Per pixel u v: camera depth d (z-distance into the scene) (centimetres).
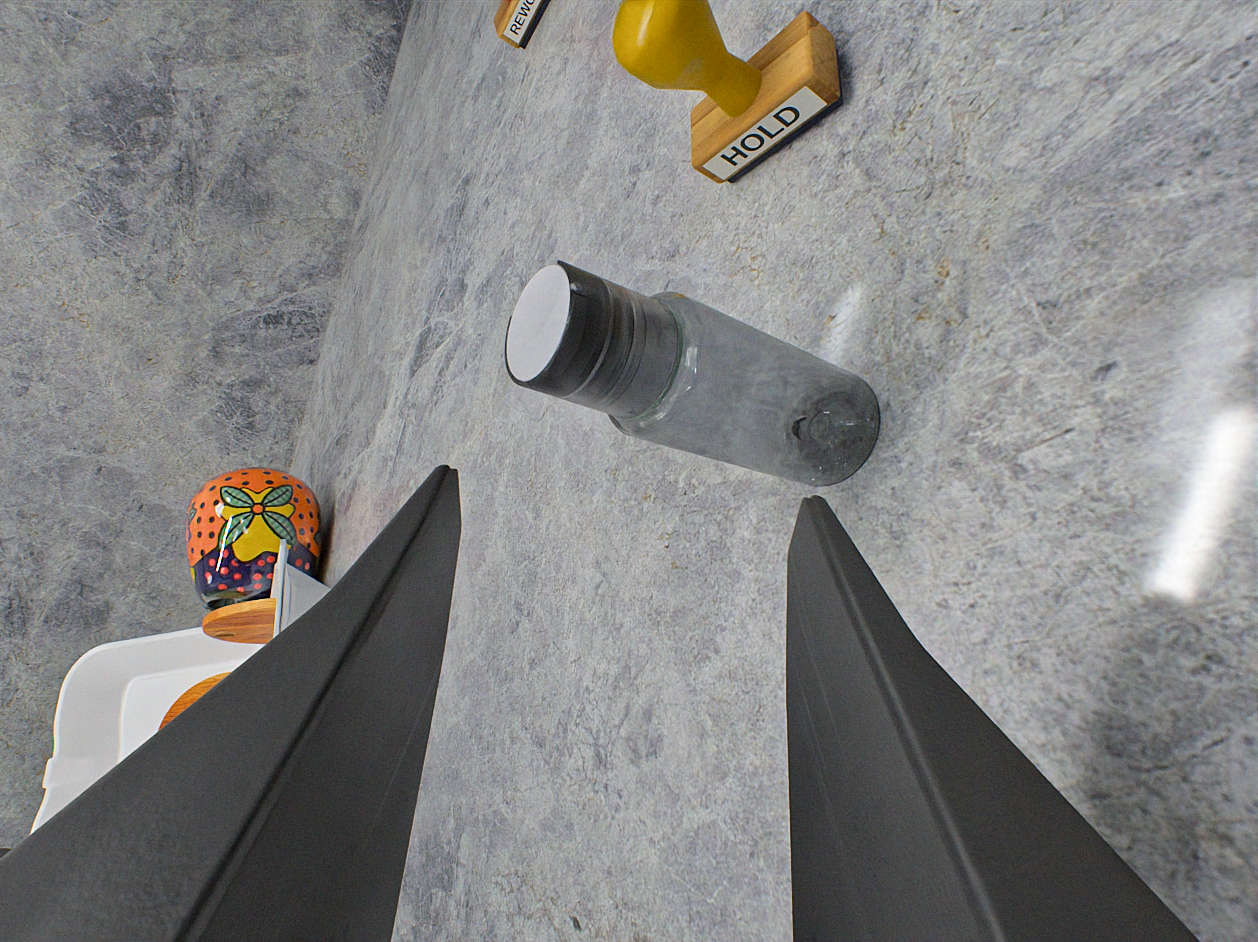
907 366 17.8
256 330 73.0
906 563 16.8
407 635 8.1
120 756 55.5
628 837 22.8
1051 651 14.0
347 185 74.5
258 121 68.6
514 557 32.6
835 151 21.2
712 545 22.2
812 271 21.0
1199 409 12.8
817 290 20.7
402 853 8.9
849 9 21.9
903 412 17.7
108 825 5.1
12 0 57.2
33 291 62.4
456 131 52.4
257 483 55.0
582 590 27.6
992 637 14.9
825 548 8.6
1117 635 13.1
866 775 6.9
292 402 76.7
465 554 37.0
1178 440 12.9
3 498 64.8
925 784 5.9
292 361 75.7
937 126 18.5
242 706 6.0
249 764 5.6
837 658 7.8
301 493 57.2
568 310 12.6
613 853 23.2
